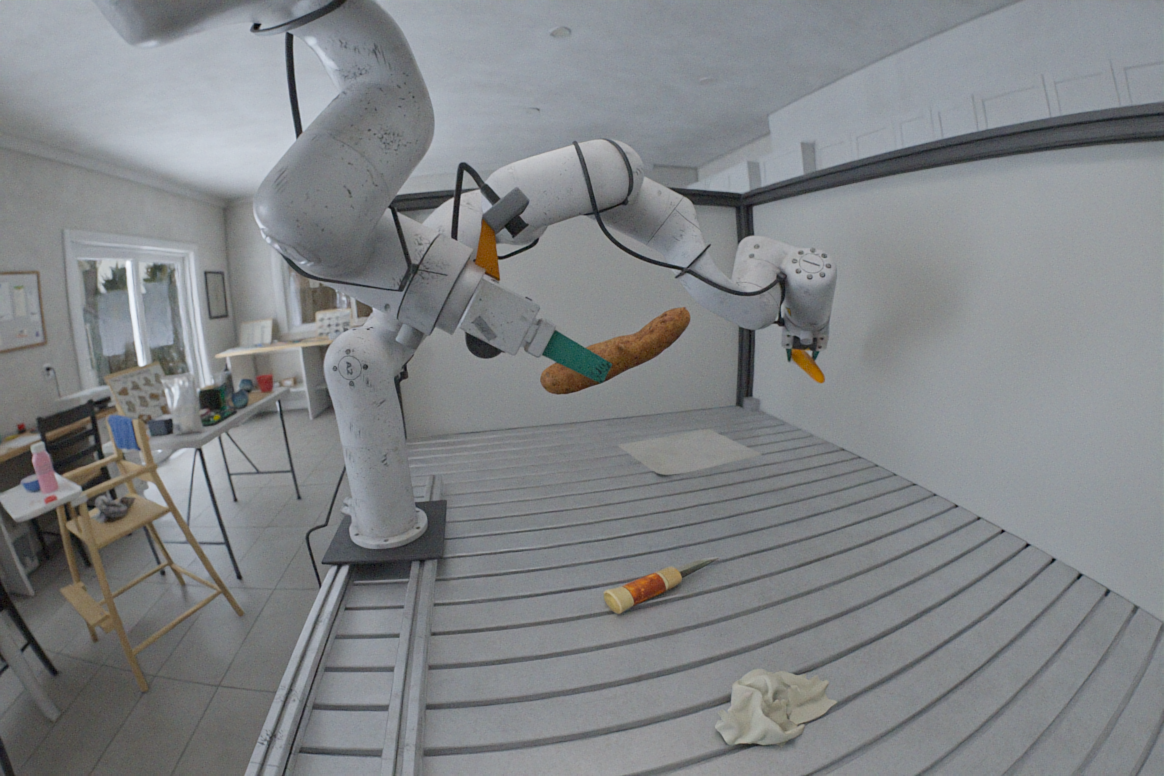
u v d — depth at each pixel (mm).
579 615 504
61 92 1346
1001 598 334
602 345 349
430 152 4142
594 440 1118
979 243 474
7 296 1664
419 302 304
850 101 2126
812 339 565
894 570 461
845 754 248
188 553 1989
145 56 1426
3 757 73
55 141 1776
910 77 1585
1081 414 318
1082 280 295
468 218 547
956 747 205
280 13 157
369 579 594
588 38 2092
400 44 204
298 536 2223
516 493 853
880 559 492
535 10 1797
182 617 1290
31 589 1390
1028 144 312
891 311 710
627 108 3188
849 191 761
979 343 508
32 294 1883
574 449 1064
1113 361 259
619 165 450
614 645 453
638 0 1672
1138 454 219
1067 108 737
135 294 3134
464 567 620
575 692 395
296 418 4760
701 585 527
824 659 361
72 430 1888
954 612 351
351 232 231
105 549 1929
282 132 2974
